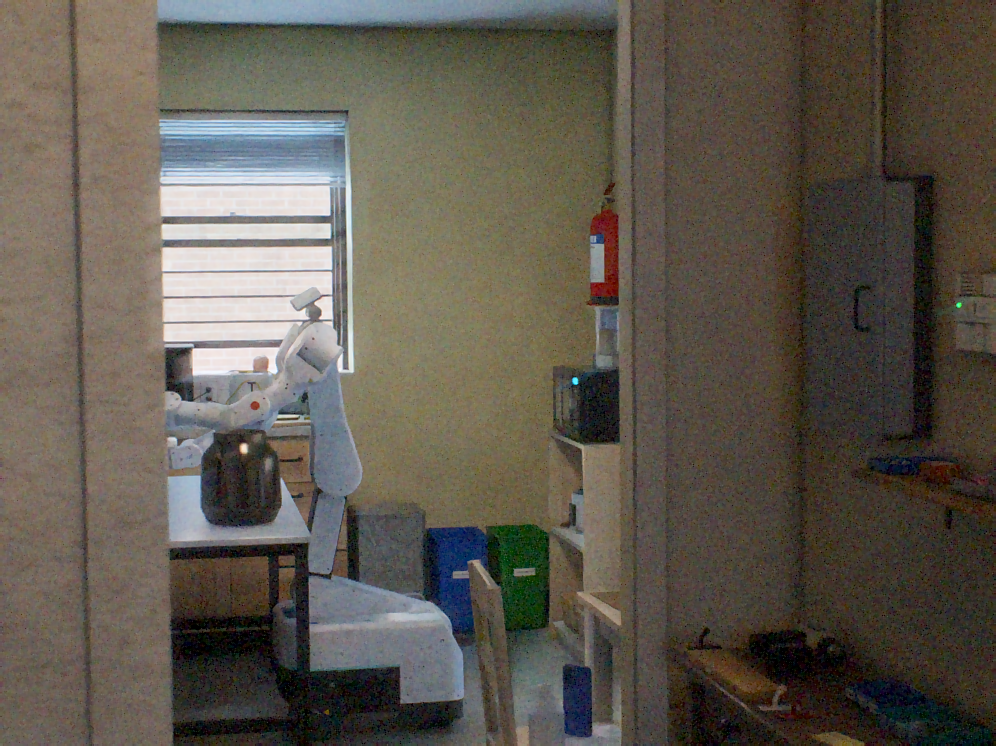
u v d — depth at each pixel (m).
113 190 1.607
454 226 7.730
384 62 7.633
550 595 7.299
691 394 3.555
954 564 2.914
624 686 3.640
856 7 3.271
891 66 3.122
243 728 5.211
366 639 5.800
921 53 2.999
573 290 7.844
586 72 7.798
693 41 3.513
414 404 7.743
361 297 7.673
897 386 2.975
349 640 5.788
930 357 2.982
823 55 3.437
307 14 7.208
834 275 3.140
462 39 7.689
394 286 7.697
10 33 1.572
